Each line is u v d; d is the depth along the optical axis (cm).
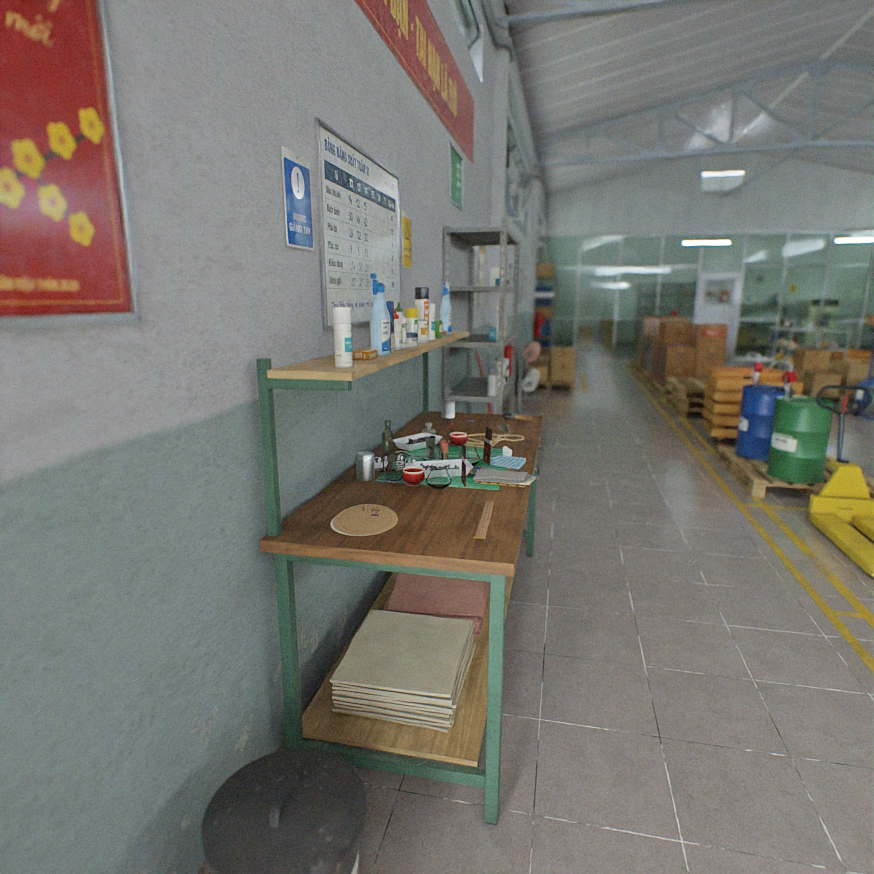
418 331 249.5
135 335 117.4
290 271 181.5
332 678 192.3
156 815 131.2
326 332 211.2
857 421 747.9
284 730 193.5
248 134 154.3
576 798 184.3
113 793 117.7
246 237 155.9
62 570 102.8
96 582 110.6
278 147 170.3
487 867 162.0
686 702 228.1
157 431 125.2
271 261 169.6
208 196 138.7
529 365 1011.5
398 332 216.9
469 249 496.5
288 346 182.7
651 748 204.8
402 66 284.4
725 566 343.7
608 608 297.0
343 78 214.9
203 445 141.6
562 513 427.5
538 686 237.4
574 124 1166.2
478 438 287.1
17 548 94.0
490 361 660.7
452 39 394.8
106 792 115.8
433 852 166.3
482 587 264.3
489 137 587.7
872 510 397.6
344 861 120.9
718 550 365.4
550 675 244.3
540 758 200.3
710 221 1796.6
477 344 406.5
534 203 1250.1
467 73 454.2
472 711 197.0
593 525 405.1
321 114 197.9
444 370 415.3
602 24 754.3
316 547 163.2
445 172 394.0
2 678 92.5
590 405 855.3
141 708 124.6
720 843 169.2
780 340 1038.9
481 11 503.4
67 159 98.8
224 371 148.9
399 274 294.4
